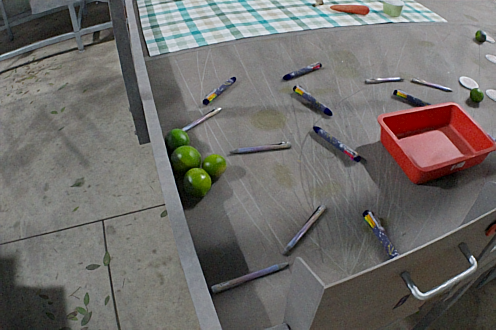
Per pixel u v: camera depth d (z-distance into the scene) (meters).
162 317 1.240
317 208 0.685
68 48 2.776
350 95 0.958
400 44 1.198
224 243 0.642
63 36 2.544
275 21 1.290
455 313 1.203
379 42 1.199
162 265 1.397
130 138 1.928
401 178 0.747
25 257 1.385
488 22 1.487
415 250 0.333
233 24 1.264
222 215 0.686
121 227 1.521
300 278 0.371
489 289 1.257
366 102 0.937
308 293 0.356
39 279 1.316
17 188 1.670
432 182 0.737
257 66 1.060
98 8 3.431
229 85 0.971
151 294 1.305
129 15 1.217
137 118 0.863
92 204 1.608
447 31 1.329
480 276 0.715
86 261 1.394
